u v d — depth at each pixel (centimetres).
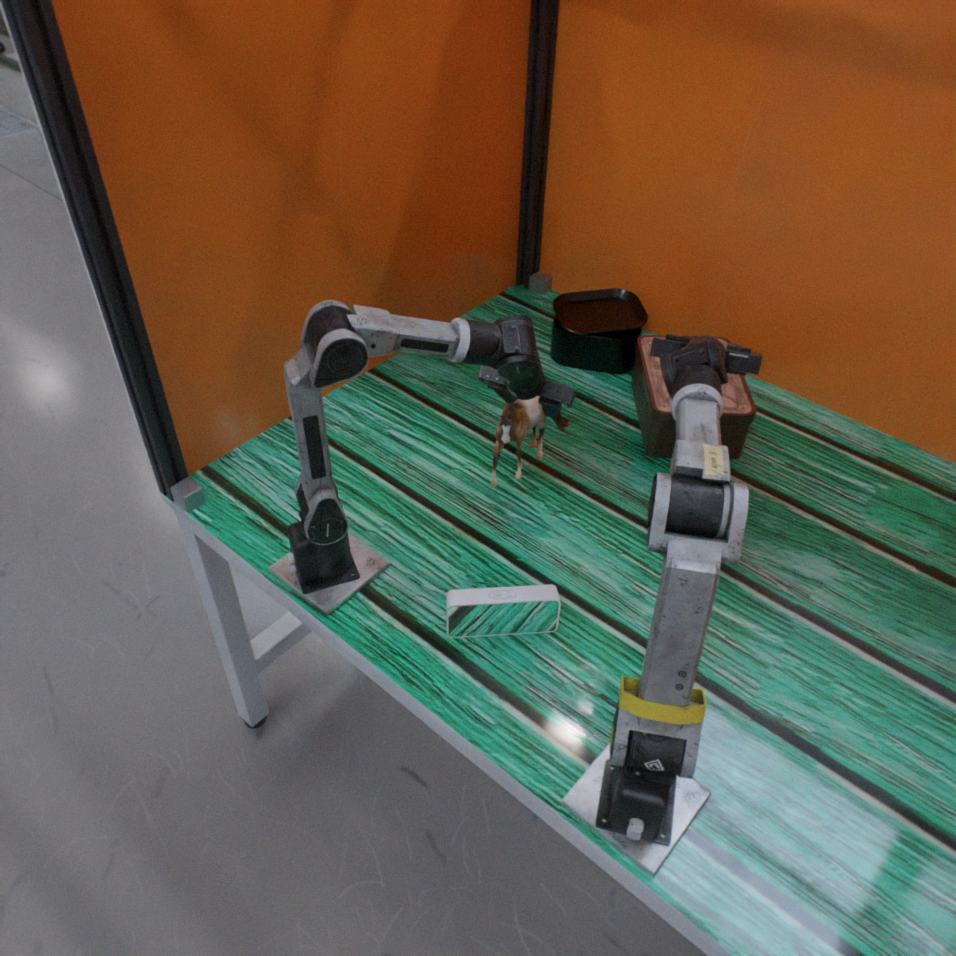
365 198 149.0
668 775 93.4
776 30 135.7
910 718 113.0
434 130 154.4
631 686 94.8
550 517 140.5
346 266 153.1
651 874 96.7
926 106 127.0
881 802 104.1
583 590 128.8
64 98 100.0
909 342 146.7
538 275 194.4
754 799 104.2
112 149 110.4
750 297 163.1
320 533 119.1
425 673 117.3
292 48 124.0
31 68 97.3
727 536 84.2
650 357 157.6
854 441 156.5
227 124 121.6
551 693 115.1
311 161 136.2
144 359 124.7
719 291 167.0
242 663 174.4
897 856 99.2
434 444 154.2
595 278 186.4
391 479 147.0
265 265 138.7
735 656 120.1
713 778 106.2
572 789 103.6
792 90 138.7
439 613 125.2
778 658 120.0
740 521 82.9
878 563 133.8
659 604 84.8
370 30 133.3
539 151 175.2
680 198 162.4
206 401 142.4
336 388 166.5
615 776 99.4
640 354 158.3
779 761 108.1
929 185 132.1
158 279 124.6
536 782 105.5
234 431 150.6
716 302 168.7
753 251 157.8
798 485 147.3
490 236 182.4
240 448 152.7
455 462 150.6
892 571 132.6
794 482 147.8
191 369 136.9
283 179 133.6
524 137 175.0
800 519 141.0
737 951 91.3
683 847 99.6
